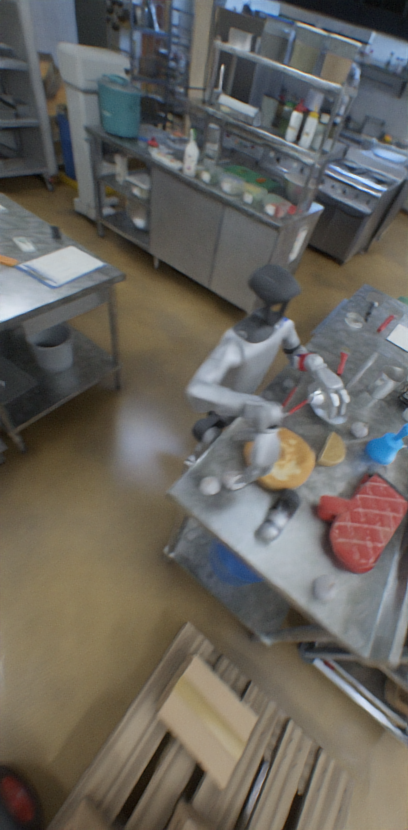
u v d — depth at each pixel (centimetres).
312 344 139.5
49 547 147.2
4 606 130.8
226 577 124.4
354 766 123.4
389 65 518.1
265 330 93.6
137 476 177.6
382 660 65.6
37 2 465.1
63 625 131.0
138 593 143.5
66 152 360.7
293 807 113.4
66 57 250.2
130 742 105.0
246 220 227.1
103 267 147.3
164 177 245.8
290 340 109.0
